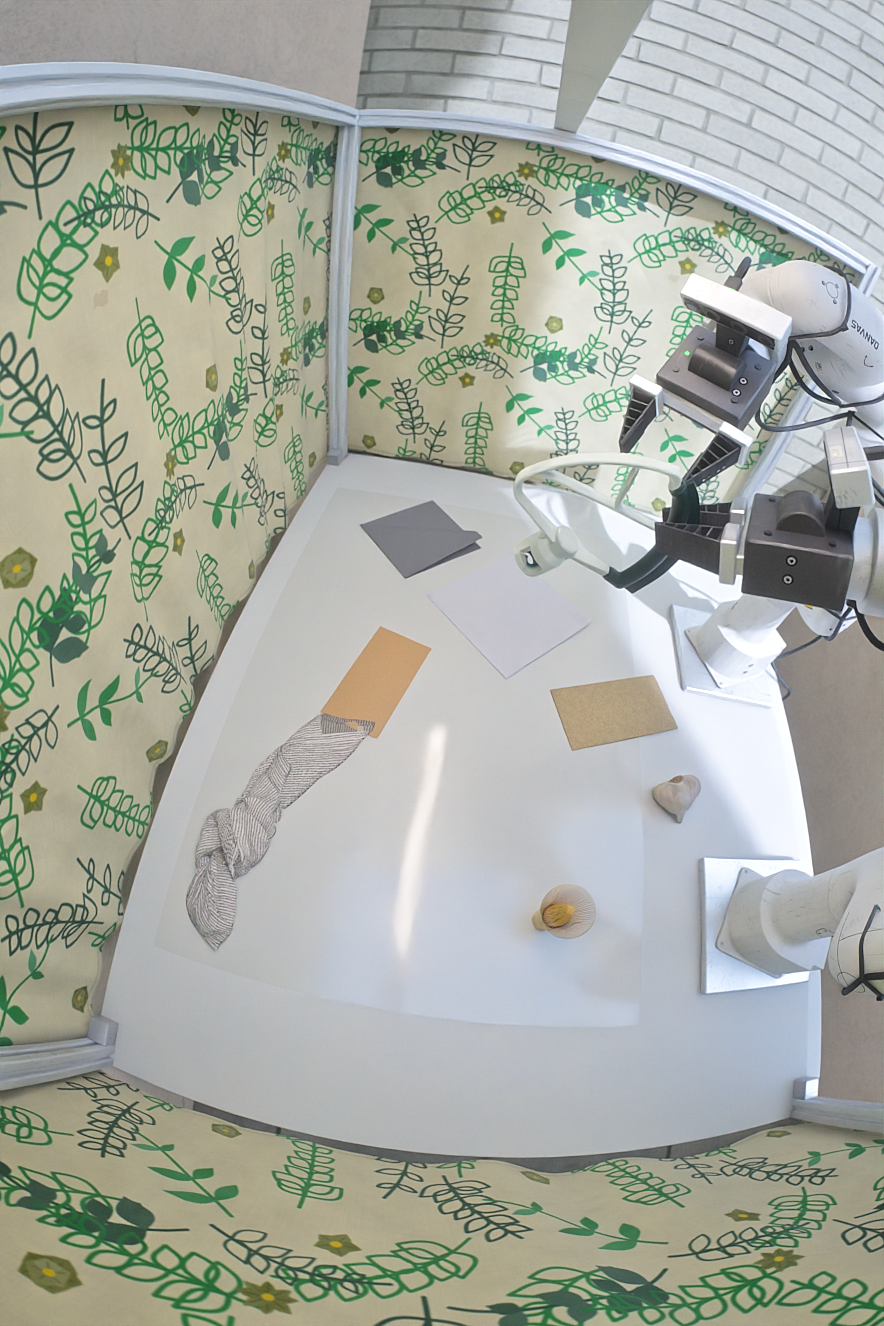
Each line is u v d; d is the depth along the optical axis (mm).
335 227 576
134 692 468
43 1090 218
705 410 347
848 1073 799
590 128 718
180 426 447
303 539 831
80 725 382
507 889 555
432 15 450
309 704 652
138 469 390
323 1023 431
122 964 410
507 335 776
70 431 282
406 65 587
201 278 358
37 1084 221
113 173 176
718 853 617
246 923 477
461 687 708
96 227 198
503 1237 203
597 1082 428
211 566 621
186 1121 301
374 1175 302
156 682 522
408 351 811
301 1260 143
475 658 740
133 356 319
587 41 119
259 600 739
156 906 462
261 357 562
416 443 999
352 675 687
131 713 472
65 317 227
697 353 324
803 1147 299
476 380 857
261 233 419
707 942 529
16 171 101
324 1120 364
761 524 293
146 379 354
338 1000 449
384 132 457
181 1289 76
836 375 341
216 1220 157
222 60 215
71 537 326
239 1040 399
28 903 287
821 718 1436
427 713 675
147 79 117
